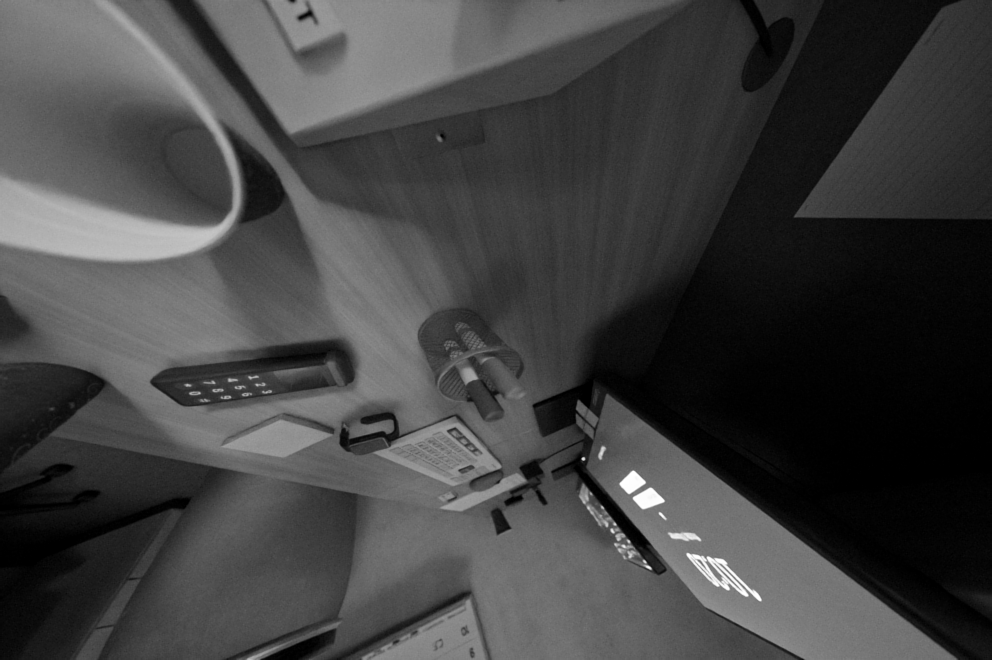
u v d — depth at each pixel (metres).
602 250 0.261
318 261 0.175
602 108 0.170
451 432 0.390
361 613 1.060
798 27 0.177
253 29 0.090
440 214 0.182
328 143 0.137
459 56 0.093
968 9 0.139
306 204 0.151
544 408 0.478
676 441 0.232
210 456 0.272
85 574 1.071
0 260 0.125
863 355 0.249
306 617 0.553
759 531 0.197
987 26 0.137
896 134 0.175
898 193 0.186
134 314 0.160
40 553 1.207
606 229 0.244
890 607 0.138
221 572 0.542
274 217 0.150
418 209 0.174
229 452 0.278
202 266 0.155
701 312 0.373
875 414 0.265
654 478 0.315
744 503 0.195
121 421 0.208
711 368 0.411
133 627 0.481
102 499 1.154
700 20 0.155
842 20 0.170
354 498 0.868
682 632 0.843
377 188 0.158
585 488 0.838
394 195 0.164
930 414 0.231
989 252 0.169
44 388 0.149
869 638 0.161
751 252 0.282
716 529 0.252
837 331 0.256
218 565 0.552
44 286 0.137
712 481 0.215
